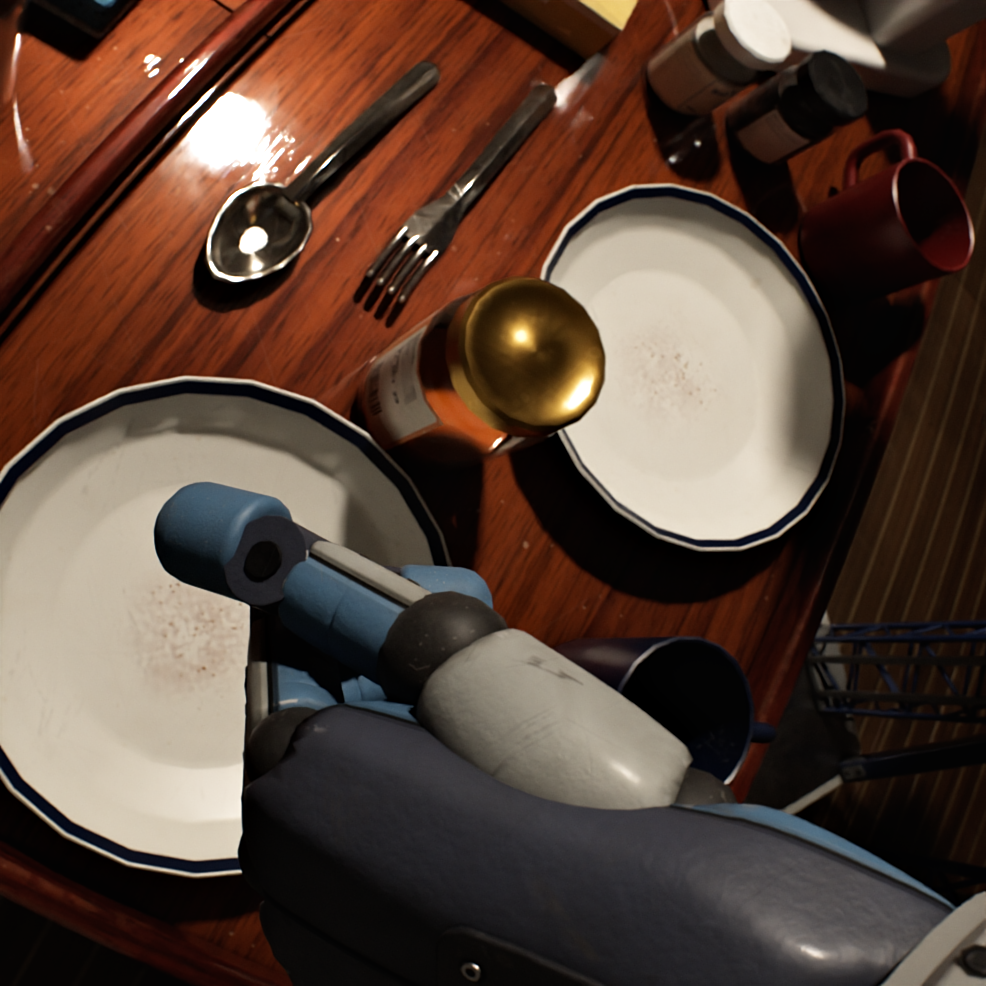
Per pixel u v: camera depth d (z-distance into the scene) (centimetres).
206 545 13.6
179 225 43.0
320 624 12.7
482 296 36.3
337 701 12.9
